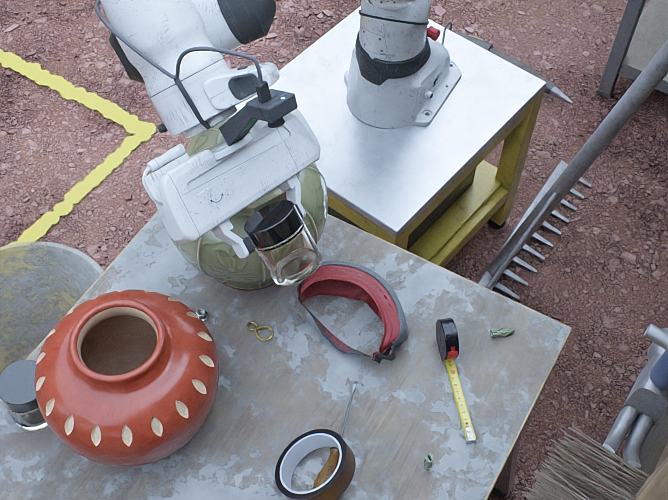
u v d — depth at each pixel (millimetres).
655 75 1357
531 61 2332
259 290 1297
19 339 1793
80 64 2301
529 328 1269
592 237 2016
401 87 1569
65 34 2364
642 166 2131
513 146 1812
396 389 1211
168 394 1024
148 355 1194
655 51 2197
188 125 961
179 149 984
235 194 991
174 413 1025
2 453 1150
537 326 1271
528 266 1953
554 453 1722
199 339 1073
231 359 1233
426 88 1615
